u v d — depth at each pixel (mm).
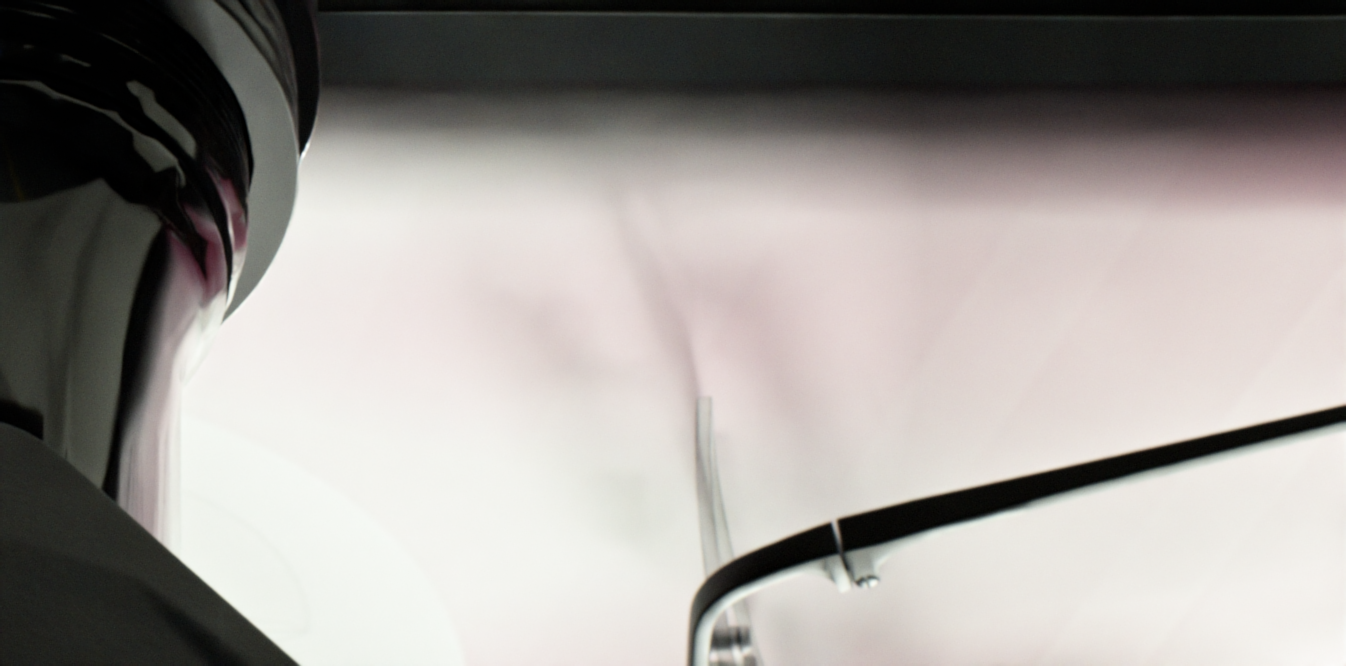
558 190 235
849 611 270
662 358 248
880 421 252
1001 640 273
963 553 264
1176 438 253
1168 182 232
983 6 222
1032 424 252
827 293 242
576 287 242
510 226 238
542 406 252
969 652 274
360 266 241
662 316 244
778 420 253
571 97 228
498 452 257
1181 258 238
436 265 241
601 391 251
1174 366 247
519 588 269
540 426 254
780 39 223
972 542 263
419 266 241
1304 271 239
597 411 253
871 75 225
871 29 222
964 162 231
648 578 268
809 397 251
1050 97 226
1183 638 272
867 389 250
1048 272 239
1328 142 228
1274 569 265
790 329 245
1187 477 257
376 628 274
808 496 259
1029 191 233
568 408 253
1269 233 236
